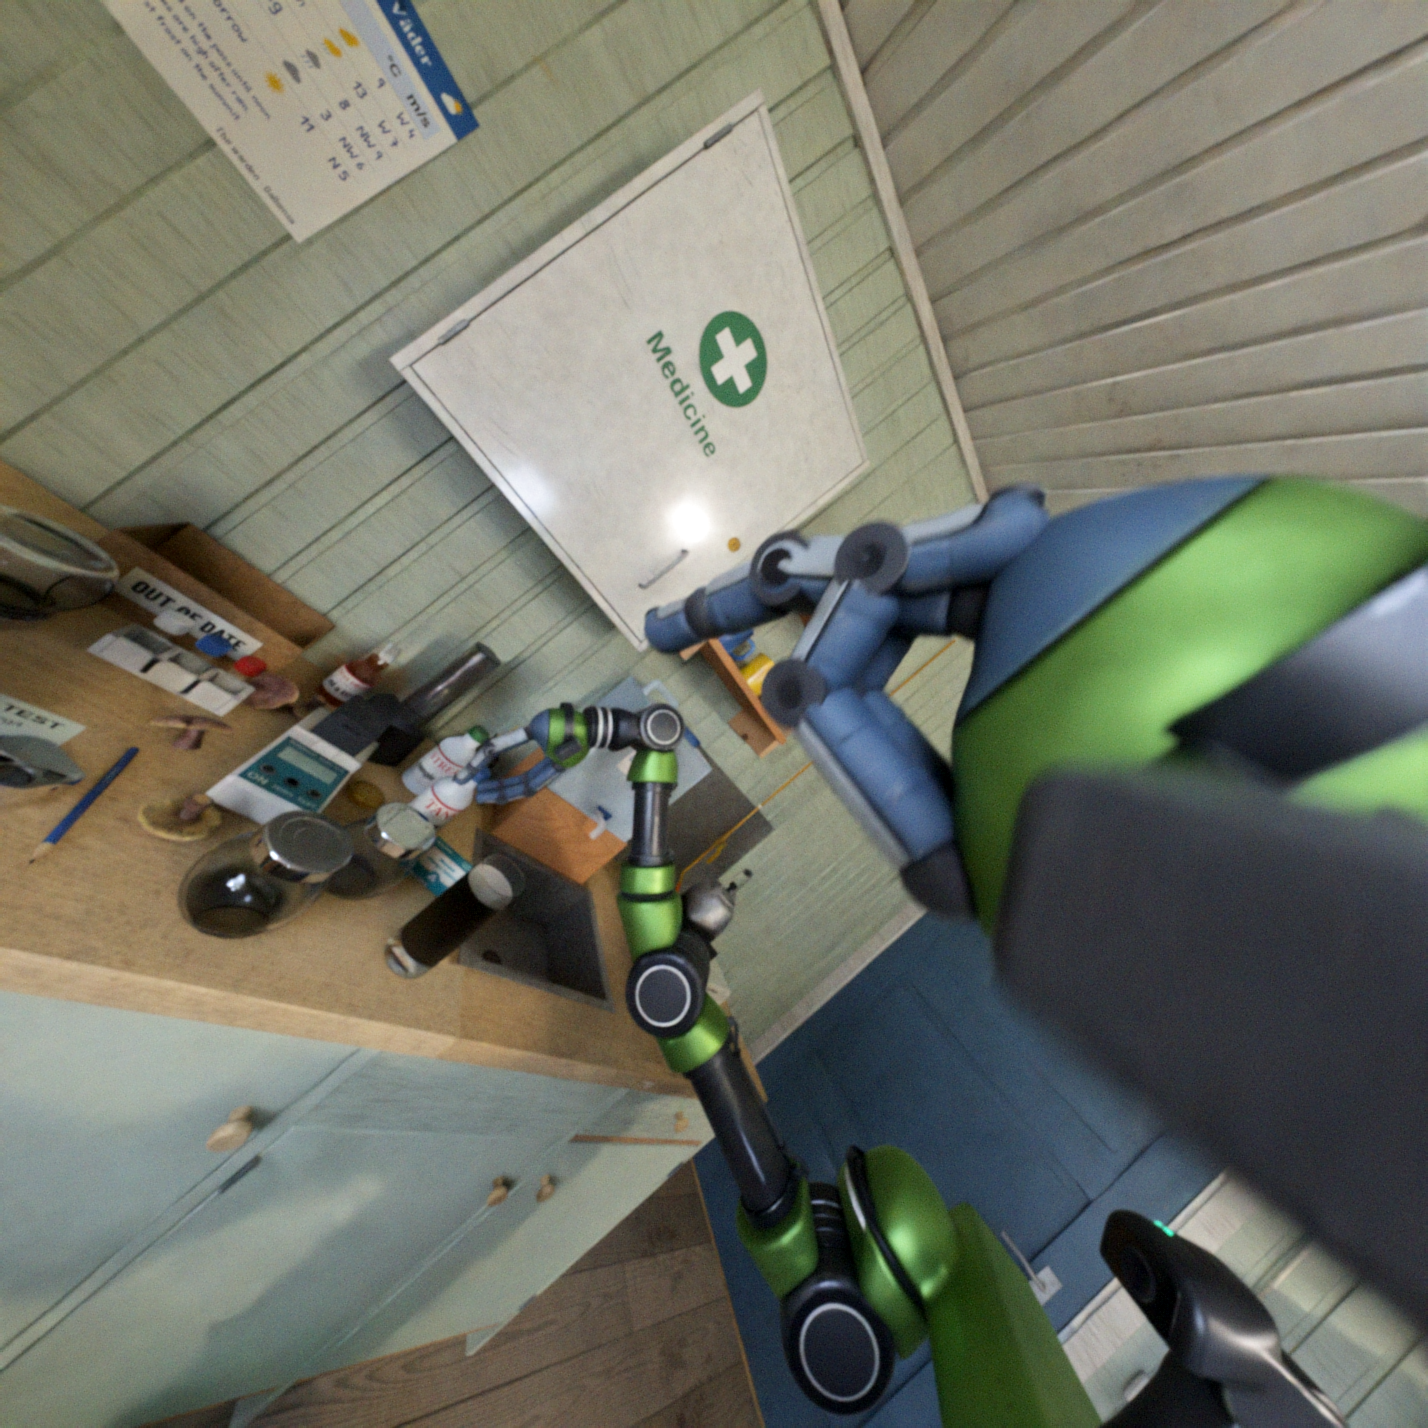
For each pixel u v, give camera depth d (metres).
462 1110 0.555
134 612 0.502
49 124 0.444
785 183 0.575
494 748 0.506
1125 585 0.058
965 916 0.077
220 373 0.559
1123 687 0.056
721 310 0.606
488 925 0.800
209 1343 0.546
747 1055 1.030
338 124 0.512
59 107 0.443
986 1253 0.432
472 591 0.784
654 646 0.150
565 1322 1.097
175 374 0.545
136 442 0.555
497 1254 0.770
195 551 0.592
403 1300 0.702
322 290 0.564
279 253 0.542
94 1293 0.440
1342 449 0.652
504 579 0.797
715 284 0.590
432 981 0.499
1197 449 0.783
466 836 0.737
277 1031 0.378
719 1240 1.640
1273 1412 0.241
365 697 0.786
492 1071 0.546
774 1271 0.441
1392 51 0.417
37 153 0.448
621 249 0.535
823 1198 0.513
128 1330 0.478
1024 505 0.071
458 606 0.785
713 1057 0.498
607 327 0.562
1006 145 0.643
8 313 0.484
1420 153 0.448
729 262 0.586
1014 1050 1.579
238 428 0.585
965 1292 0.394
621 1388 1.096
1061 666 0.062
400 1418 0.793
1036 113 0.599
